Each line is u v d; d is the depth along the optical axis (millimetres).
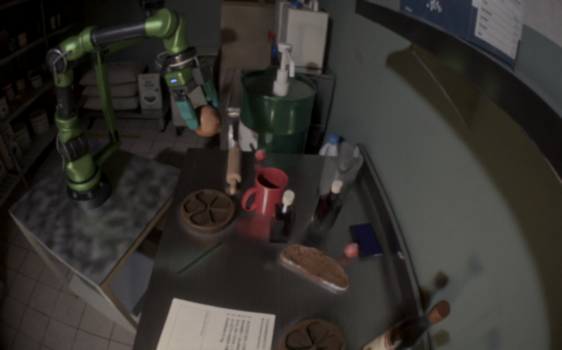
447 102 410
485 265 234
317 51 1176
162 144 2484
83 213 845
